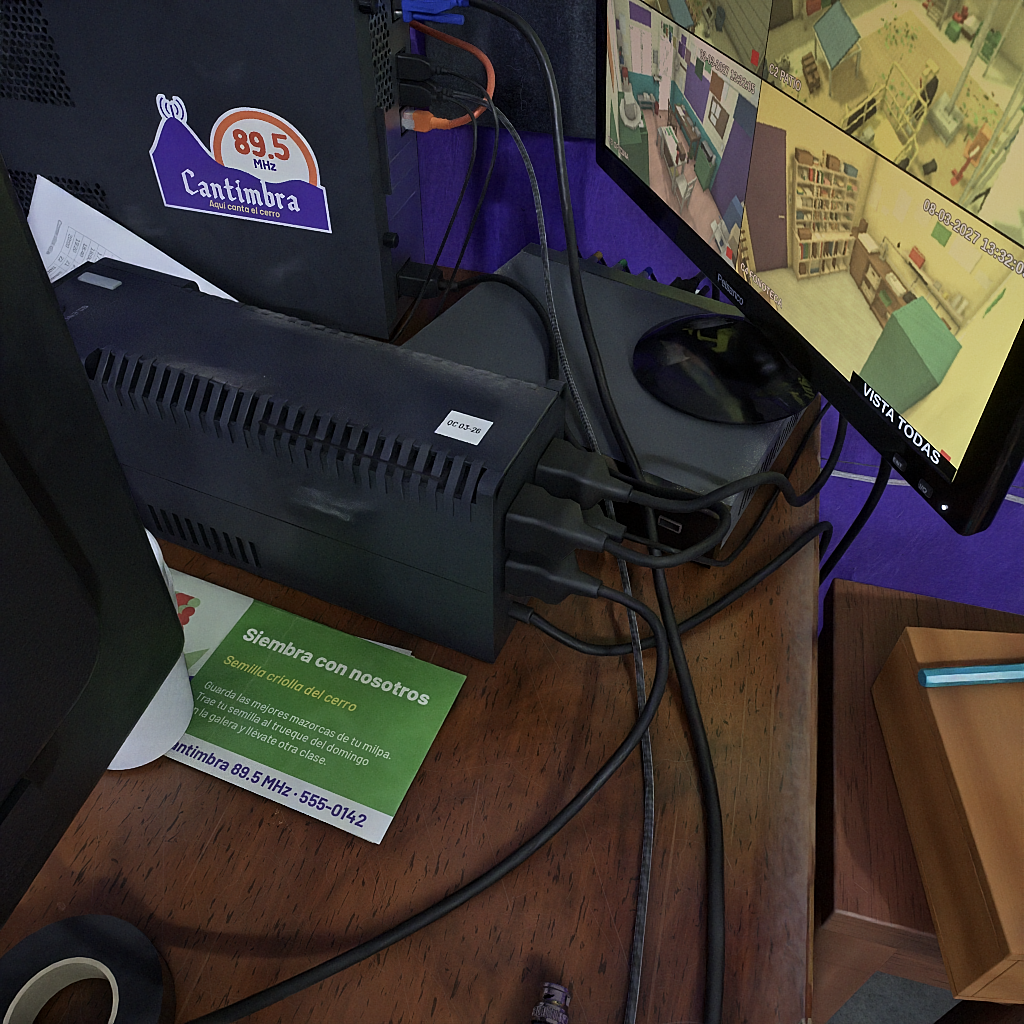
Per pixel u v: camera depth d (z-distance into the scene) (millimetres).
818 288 456
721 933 365
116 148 628
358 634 480
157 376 429
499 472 378
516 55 783
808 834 403
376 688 451
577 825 404
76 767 276
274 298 684
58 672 213
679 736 438
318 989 353
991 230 336
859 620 507
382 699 447
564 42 765
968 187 341
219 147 603
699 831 403
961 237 352
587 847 397
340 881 384
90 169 648
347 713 440
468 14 769
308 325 457
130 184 647
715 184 527
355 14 517
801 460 592
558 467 422
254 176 611
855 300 429
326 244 634
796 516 553
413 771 418
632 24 570
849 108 394
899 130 368
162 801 409
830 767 445
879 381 429
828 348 463
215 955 361
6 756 200
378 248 624
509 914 375
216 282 689
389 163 612
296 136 581
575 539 400
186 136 605
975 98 326
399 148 625
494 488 372
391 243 624
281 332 453
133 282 486
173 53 565
